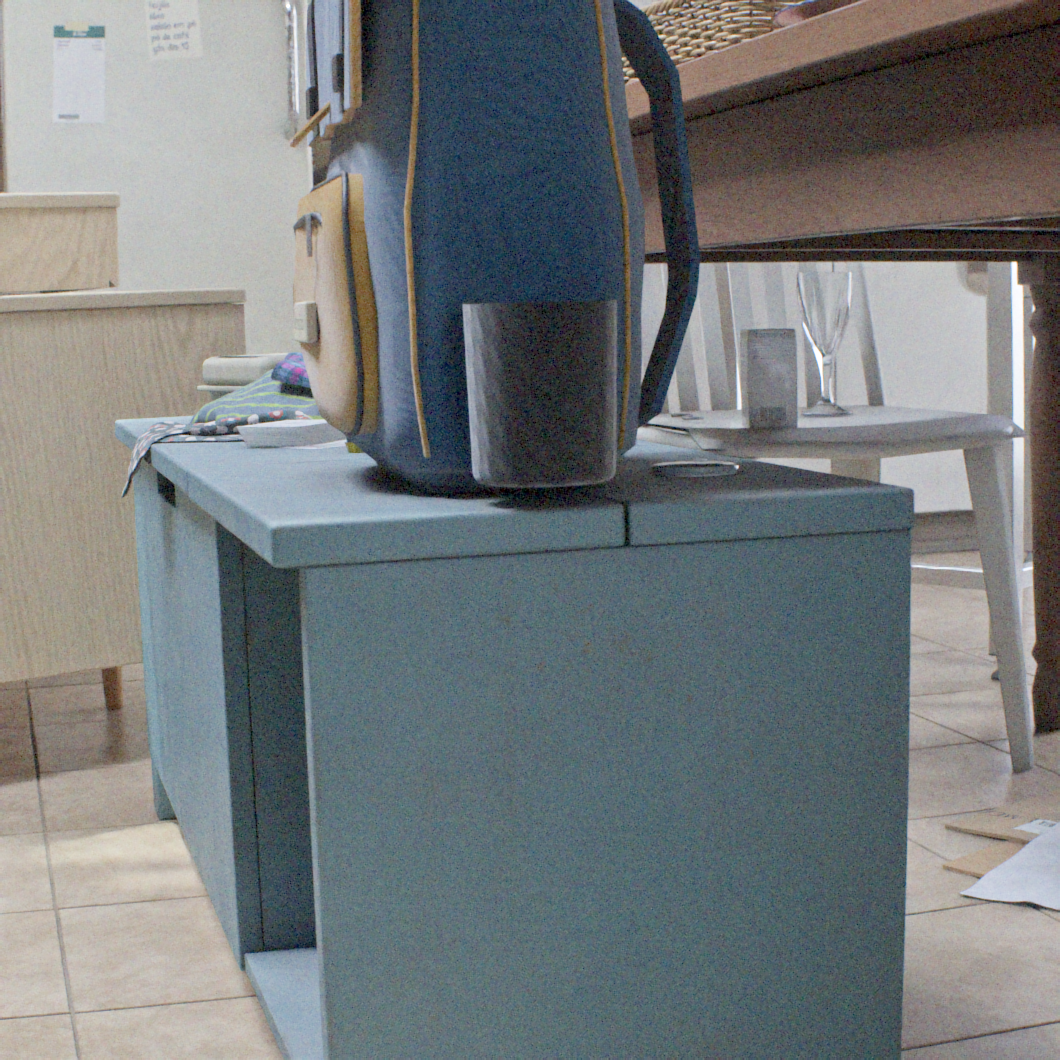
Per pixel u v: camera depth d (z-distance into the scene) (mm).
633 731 1064
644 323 2468
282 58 3606
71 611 2347
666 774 1073
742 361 2199
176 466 1468
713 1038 1103
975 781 2208
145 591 2086
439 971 1054
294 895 1444
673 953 1089
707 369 2499
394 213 1082
